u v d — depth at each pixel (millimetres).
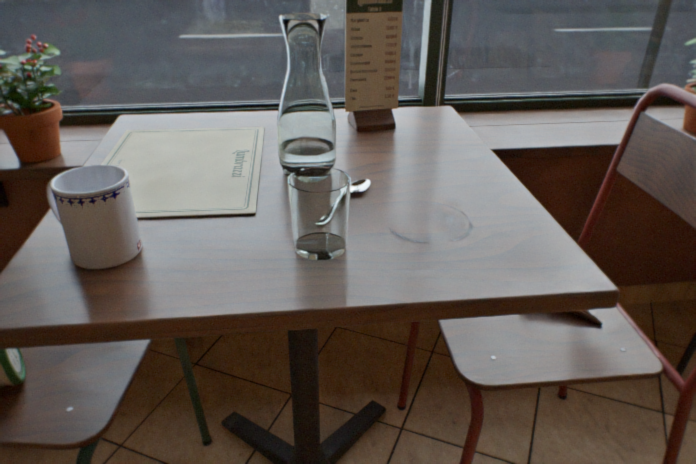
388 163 938
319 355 1622
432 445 1350
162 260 672
